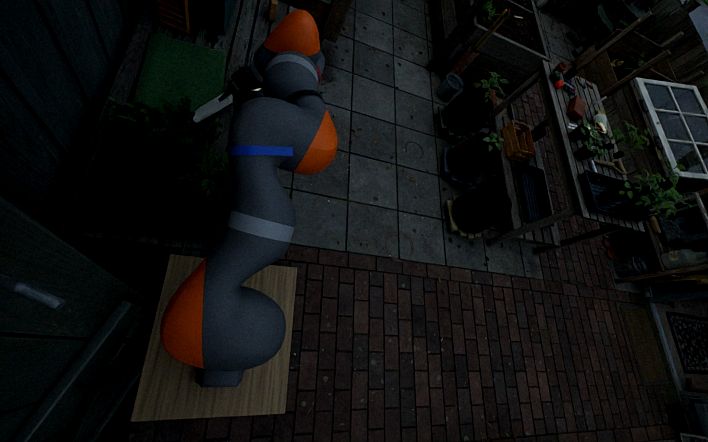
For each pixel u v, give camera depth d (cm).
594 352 268.8
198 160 99.4
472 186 280.8
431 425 195.6
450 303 230.5
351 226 220.7
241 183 61.1
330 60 266.8
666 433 268.9
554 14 475.3
